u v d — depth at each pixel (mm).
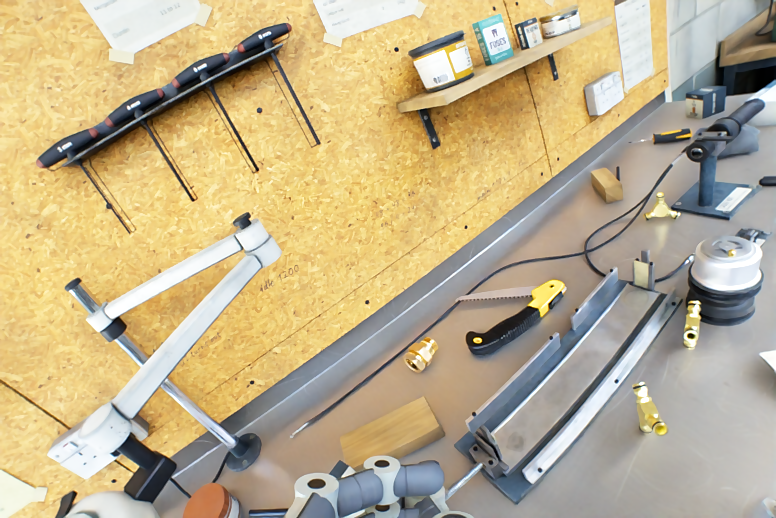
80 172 452
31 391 488
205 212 559
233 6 484
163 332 575
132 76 450
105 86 437
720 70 1368
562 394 471
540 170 892
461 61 556
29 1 373
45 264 458
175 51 467
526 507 386
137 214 508
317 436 625
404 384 648
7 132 397
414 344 659
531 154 862
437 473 185
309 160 617
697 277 452
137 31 434
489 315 701
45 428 511
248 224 429
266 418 717
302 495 156
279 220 622
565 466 406
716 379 397
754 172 666
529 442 437
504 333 613
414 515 184
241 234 422
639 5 923
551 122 868
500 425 475
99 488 580
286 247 642
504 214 871
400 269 770
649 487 342
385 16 598
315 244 666
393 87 648
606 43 897
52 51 397
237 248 436
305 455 598
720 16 1242
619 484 359
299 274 668
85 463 525
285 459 606
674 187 750
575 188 943
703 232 602
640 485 348
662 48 1040
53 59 400
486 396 552
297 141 598
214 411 658
